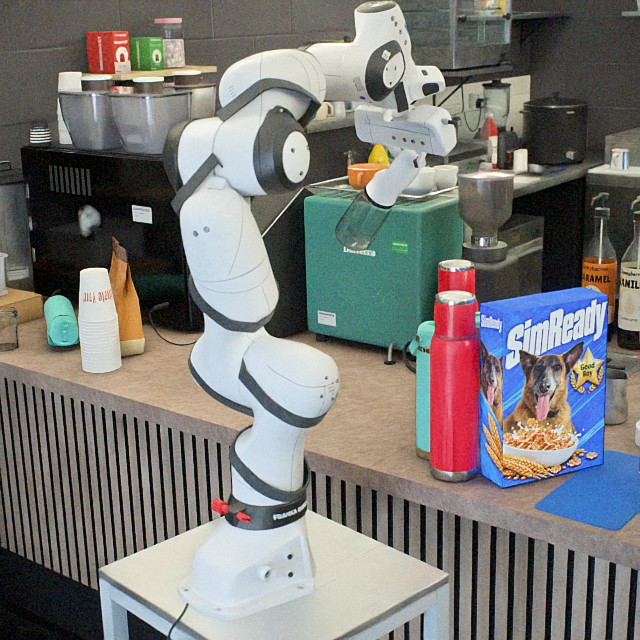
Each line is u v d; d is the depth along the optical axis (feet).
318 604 5.354
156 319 9.250
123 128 9.079
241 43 13.628
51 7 11.321
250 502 5.395
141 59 11.892
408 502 7.267
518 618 6.878
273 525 5.378
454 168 8.505
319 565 5.724
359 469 6.463
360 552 5.847
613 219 17.084
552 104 17.367
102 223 9.392
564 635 6.694
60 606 10.208
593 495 5.971
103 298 8.097
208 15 13.106
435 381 6.083
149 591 5.515
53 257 9.931
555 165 17.629
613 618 6.443
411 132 6.407
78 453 9.451
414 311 8.099
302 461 5.465
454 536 7.042
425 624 5.684
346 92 5.934
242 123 4.878
